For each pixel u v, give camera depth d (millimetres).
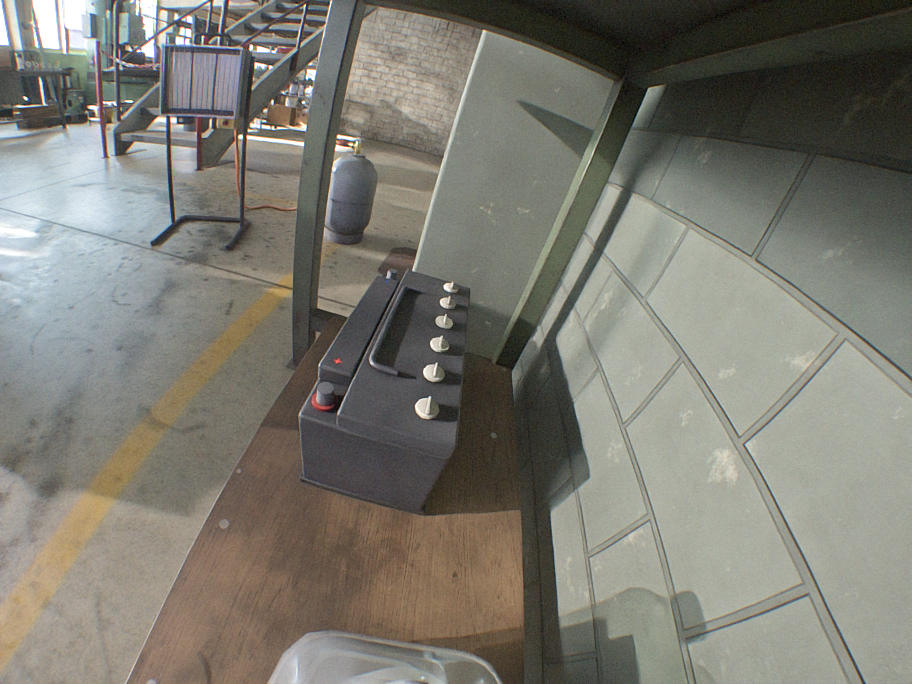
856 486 113
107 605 277
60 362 521
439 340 426
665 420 317
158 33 1606
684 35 235
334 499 394
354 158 1231
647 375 370
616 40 341
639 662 210
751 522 179
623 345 440
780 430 181
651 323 388
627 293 461
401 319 452
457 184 688
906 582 69
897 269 108
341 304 1063
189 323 781
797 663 99
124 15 3325
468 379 661
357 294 1137
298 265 626
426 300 512
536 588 438
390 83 4745
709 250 303
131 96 4330
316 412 319
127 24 3448
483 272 810
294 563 314
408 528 394
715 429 247
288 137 3726
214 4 5011
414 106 4978
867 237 129
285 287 1046
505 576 372
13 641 175
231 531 314
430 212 733
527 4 333
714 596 180
